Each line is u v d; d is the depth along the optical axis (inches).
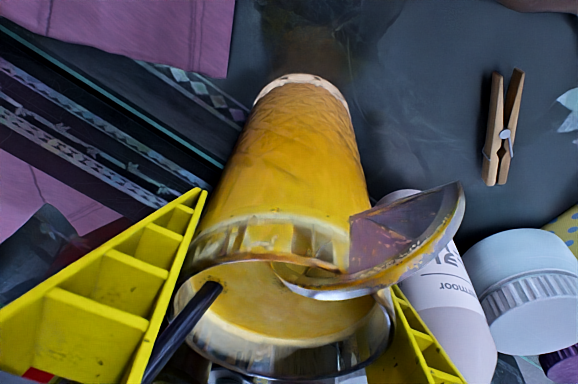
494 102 6.87
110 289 2.67
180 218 3.54
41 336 2.20
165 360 3.32
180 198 3.61
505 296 8.25
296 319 4.57
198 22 6.71
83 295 2.57
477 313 5.94
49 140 6.53
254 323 4.75
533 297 7.77
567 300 7.53
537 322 8.18
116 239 2.65
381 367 3.84
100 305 2.12
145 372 3.12
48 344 2.25
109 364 2.36
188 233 3.18
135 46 7.12
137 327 2.13
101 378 2.46
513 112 6.83
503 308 8.18
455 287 6.24
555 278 7.89
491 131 7.27
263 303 4.39
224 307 4.56
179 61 7.24
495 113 6.91
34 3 6.69
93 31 6.99
